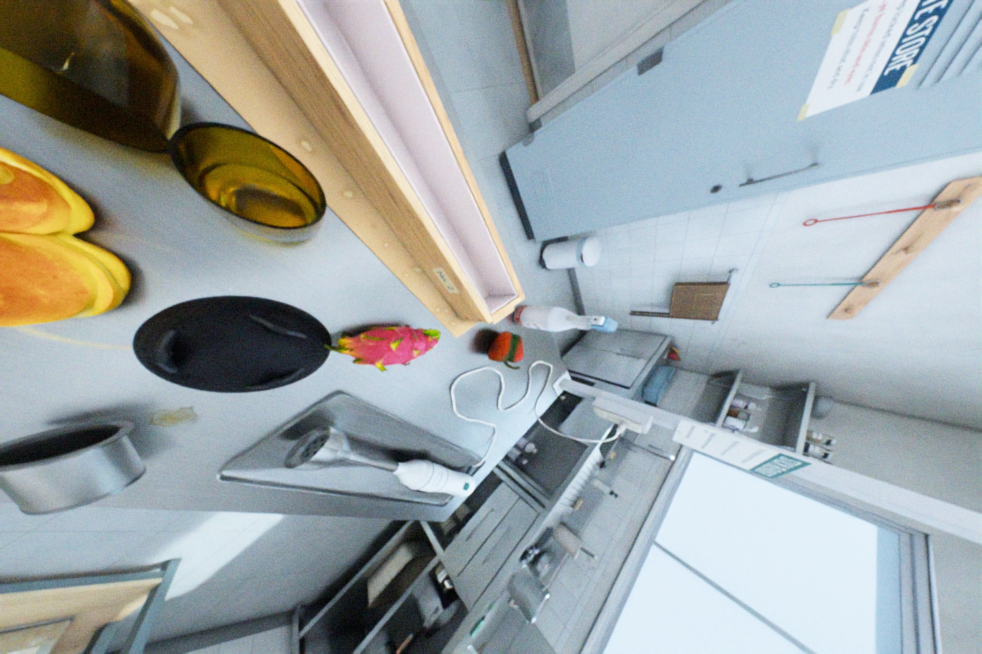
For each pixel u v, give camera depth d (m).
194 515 0.889
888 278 0.981
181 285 0.198
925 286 0.952
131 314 0.186
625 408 0.580
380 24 0.176
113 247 0.172
